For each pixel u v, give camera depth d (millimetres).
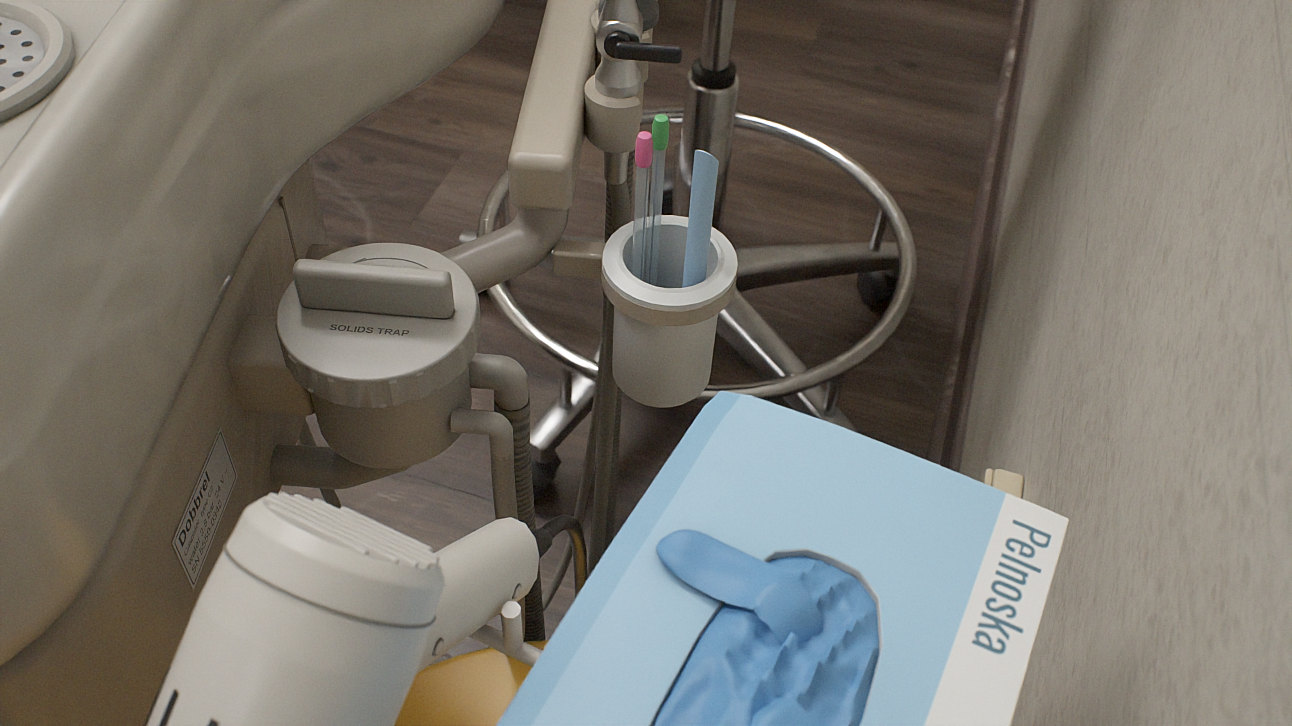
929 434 1286
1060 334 743
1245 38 475
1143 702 382
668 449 1255
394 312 442
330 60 490
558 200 536
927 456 1260
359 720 281
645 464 1239
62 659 361
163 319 388
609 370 694
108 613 374
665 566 337
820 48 1830
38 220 312
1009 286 1113
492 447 476
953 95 1755
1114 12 884
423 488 1204
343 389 426
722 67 1065
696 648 319
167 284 389
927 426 1294
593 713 305
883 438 1279
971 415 1148
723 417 378
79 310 334
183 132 395
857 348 1114
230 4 427
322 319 441
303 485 521
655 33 1839
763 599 318
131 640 391
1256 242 391
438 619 349
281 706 271
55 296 321
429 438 464
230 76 428
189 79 397
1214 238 444
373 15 501
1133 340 535
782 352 1194
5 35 379
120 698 395
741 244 1494
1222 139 470
